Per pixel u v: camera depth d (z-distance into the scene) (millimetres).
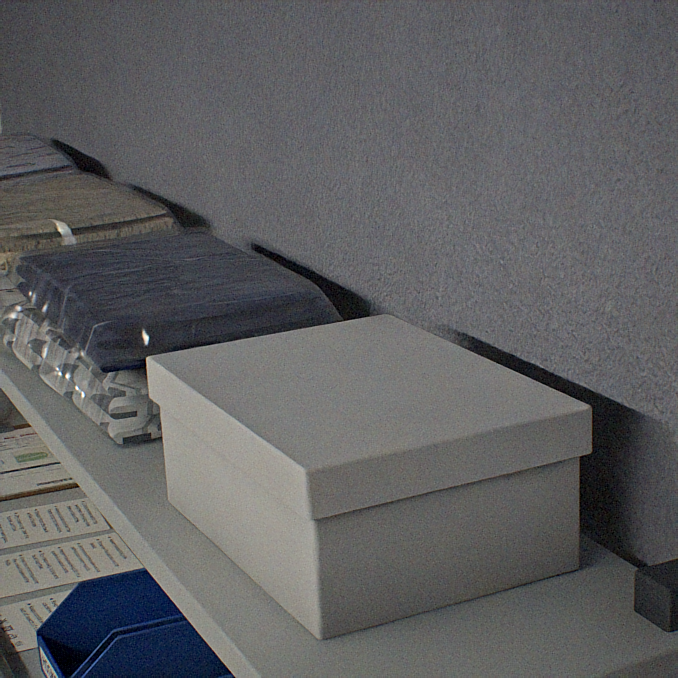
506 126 864
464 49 895
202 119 1355
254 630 732
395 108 992
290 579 738
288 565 737
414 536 727
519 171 859
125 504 898
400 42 970
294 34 1129
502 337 908
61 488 1696
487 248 908
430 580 738
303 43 1116
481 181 902
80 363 1079
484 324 927
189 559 817
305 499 692
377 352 862
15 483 1710
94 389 1021
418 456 712
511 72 849
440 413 754
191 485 853
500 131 871
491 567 753
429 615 739
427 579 737
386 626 730
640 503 797
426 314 999
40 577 1470
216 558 817
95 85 1676
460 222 935
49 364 1146
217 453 804
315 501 693
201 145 1368
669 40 709
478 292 927
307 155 1143
